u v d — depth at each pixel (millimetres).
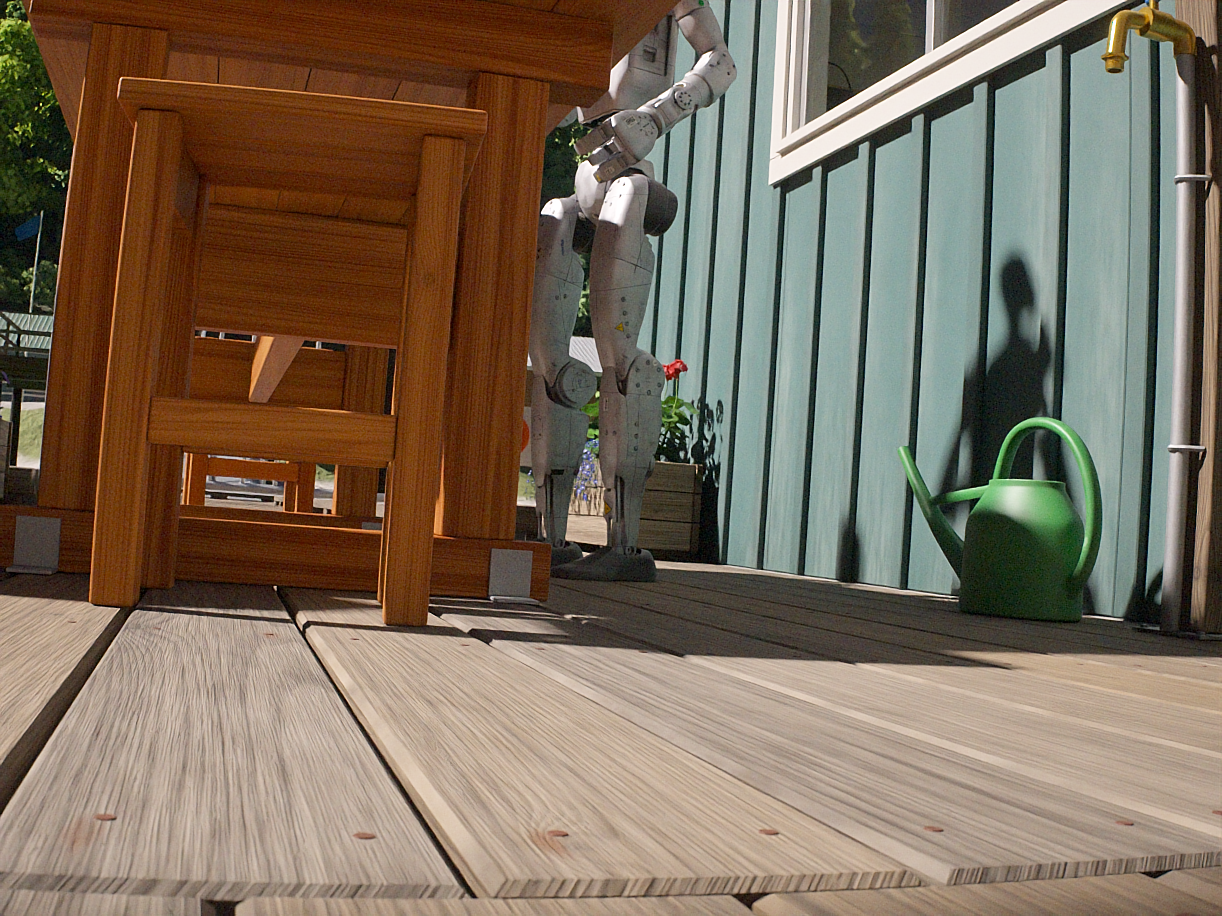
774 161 3477
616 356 2253
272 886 341
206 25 1457
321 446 1114
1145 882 395
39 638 815
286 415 1109
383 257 1540
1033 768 602
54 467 1408
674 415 3791
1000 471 1998
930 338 2702
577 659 962
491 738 599
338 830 405
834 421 3102
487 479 1552
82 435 1418
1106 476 2116
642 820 453
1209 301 1678
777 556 3351
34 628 867
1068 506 1883
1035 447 2286
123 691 638
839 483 3052
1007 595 1883
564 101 1658
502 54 1560
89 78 1422
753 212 3681
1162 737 723
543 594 1565
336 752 534
